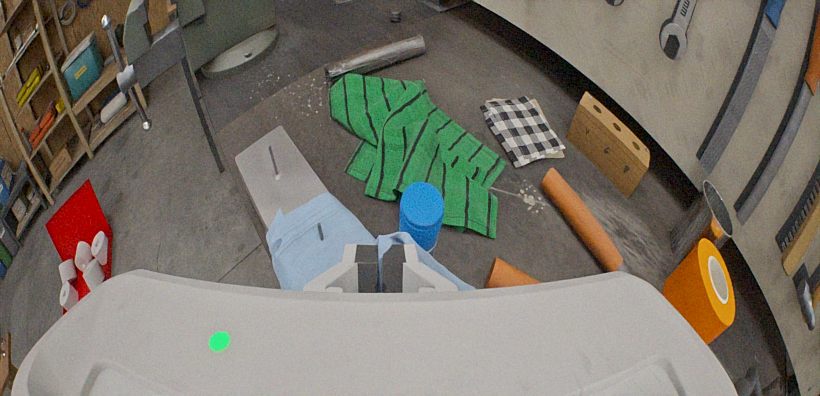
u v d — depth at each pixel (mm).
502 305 71
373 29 476
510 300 73
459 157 309
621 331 58
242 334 56
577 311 67
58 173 1099
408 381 51
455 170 289
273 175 235
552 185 283
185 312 57
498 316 67
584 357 53
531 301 72
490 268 249
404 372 53
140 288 60
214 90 365
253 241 1229
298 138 317
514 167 319
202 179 1391
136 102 312
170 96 1815
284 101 353
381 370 53
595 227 252
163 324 51
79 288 869
